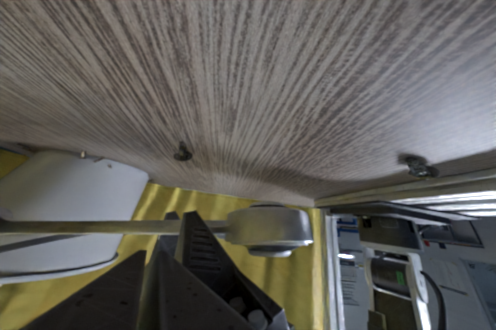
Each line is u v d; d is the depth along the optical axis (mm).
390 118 122
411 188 239
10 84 144
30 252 242
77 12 81
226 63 97
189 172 366
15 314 405
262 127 156
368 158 188
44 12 83
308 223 95
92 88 134
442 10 63
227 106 134
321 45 80
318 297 529
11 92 156
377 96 105
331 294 492
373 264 291
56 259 258
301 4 67
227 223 100
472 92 94
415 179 230
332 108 120
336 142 164
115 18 81
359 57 83
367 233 320
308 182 316
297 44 81
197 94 125
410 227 306
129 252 510
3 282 216
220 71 102
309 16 70
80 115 181
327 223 602
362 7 65
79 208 294
